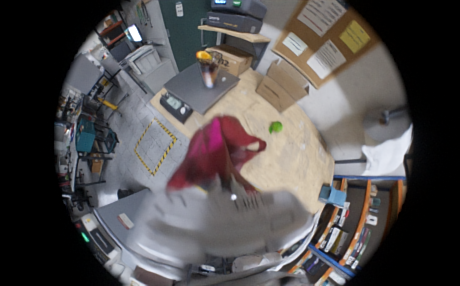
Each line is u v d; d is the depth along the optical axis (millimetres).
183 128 318
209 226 51
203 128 246
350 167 398
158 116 1077
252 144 336
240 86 420
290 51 244
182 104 295
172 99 289
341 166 518
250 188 162
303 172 406
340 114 289
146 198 620
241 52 346
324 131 495
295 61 278
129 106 921
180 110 286
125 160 764
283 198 84
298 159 411
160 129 1055
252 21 126
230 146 296
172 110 285
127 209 278
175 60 719
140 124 964
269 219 61
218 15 101
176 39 387
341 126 328
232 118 270
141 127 963
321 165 469
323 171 468
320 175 449
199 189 1031
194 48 485
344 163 430
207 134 186
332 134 440
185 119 311
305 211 55
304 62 248
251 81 449
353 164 349
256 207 74
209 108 344
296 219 52
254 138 349
